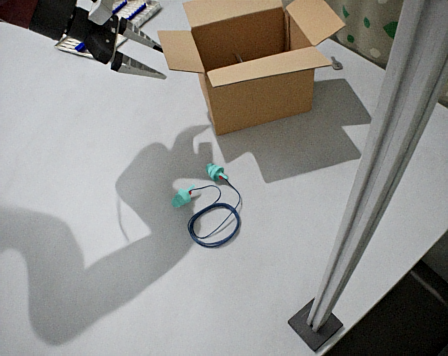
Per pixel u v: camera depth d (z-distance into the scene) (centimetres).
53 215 70.6
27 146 82.3
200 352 53.7
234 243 62.8
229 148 74.2
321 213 63.9
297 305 55.8
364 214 22.6
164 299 58.9
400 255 57.9
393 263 57.4
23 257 66.2
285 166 70.2
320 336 51.7
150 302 58.9
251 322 55.3
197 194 69.1
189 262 61.9
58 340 56.9
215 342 54.3
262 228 63.7
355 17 80.4
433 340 125.9
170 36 68.1
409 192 63.9
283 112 75.2
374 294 55.1
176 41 67.3
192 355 53.6
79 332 57.3
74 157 78.3
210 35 73.5
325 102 78.1
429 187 63.9
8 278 64.1
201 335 55.1
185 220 66.4
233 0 72.6
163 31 69.0
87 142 80.2
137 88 88.0
